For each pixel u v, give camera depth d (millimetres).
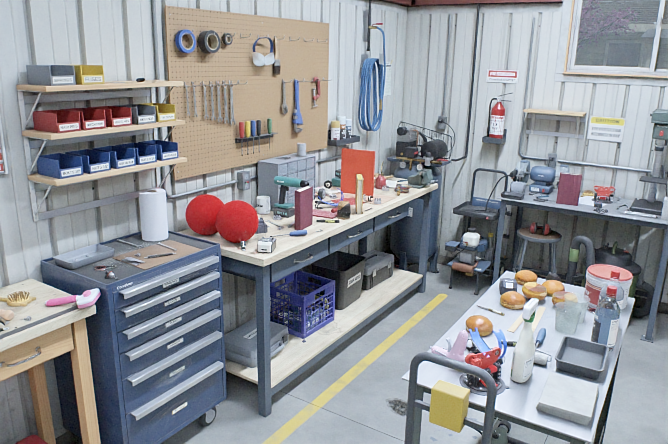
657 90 3950
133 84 2380
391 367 3440
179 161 2672
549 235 4249
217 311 2649
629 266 3949
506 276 2767
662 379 3351
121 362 2247
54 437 2509
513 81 4475
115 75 2538
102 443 2425
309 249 3020
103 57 2471
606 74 4078
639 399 3146
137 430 2380
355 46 4228
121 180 2664
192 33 2800
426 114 4947
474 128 4754
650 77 3952
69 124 2191
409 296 4480
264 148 3483
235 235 2771
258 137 3412
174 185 2955
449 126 4698
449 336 2153
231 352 3139
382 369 3416
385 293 4129
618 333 2200
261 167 3439
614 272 2186
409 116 5041
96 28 2418
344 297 3813
